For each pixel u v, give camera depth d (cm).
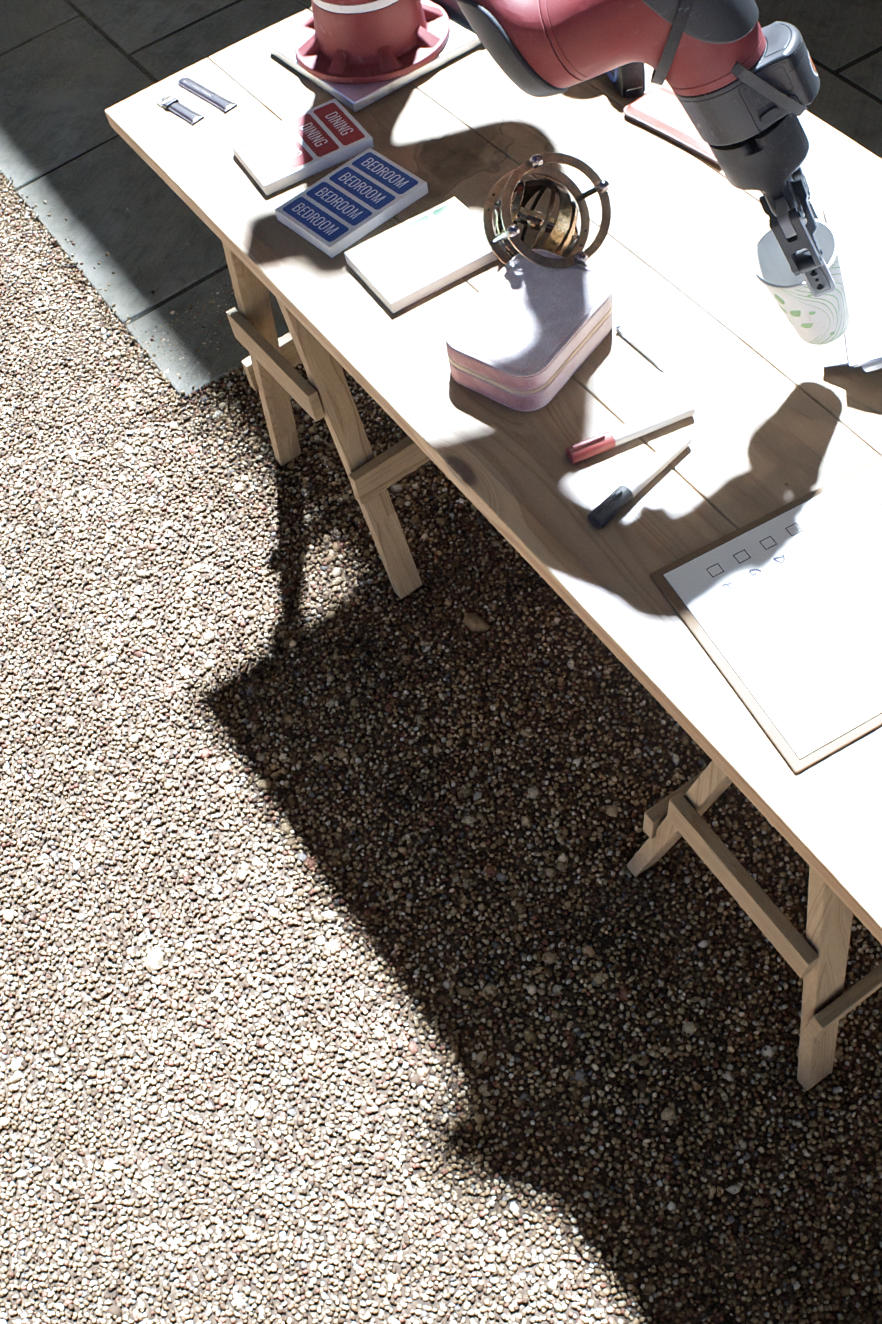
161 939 176.4
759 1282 142.8
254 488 216.7
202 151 147.8
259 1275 150.7
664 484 113.2
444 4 154.4
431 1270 149.1
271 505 214.8
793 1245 144.7
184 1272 151.6
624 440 115.2
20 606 210.4
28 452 228.3
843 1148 150.3
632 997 164.1
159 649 202.3
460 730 187.2
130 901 180.0
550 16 87.9
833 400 115.9
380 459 177.6
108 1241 155.1
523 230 131.1
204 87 154.7
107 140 276.6
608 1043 160.9
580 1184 151.9
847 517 108.2
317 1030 166.6
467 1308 145.7
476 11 90.4
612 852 174.5
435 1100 160.2
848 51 262.1
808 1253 144.2
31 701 199.4
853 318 116.5
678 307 124.4
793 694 100.1
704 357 120.5
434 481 212.3
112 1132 162.3
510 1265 147.7
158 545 213.2
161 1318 149.3
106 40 300.1
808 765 97.0
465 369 119.5
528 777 182.2
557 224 123.3
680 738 182.5
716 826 174.8
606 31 86.7
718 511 111.3
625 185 135.0
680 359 120.8
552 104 144.2
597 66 90.1
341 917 174.7
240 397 229.0
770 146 92.6
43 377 238.8
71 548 214.9
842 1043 157.2
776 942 123.6
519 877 174.6
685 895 170.4
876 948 162.7
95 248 256.0
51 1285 152.1
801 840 94.4
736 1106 154.3
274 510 214.1
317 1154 158.0
